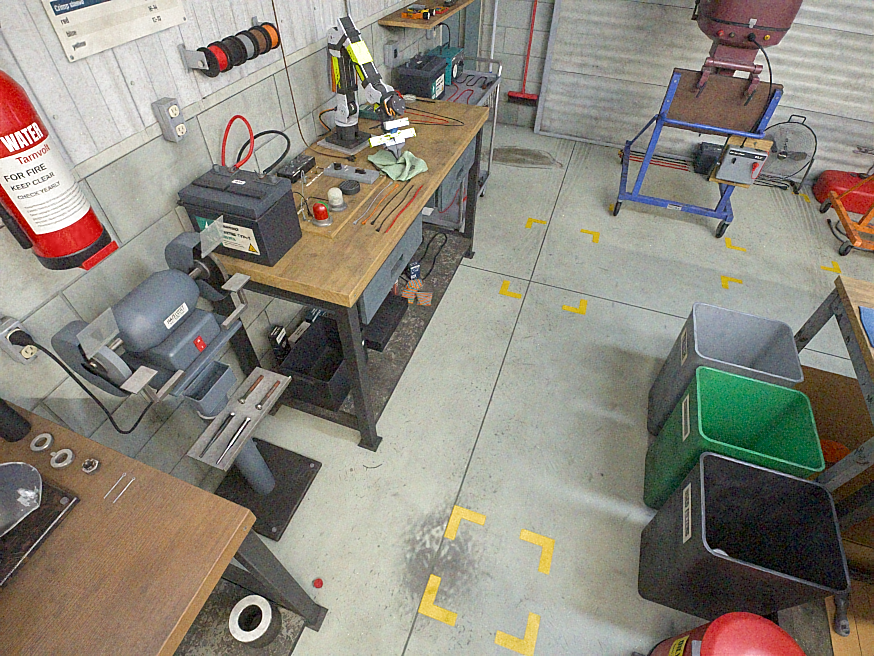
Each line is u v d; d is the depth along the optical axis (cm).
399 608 149.9
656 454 174.4
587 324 243.8
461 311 249.3
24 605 70.4
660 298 259.3
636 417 203.4
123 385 92.2
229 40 126.6
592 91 374.4
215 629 132.5
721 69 246.3
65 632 68.2
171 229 134.1
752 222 317.8
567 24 348.1
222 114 140.5
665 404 181.6
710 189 349.2
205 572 75.3
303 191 159.0
